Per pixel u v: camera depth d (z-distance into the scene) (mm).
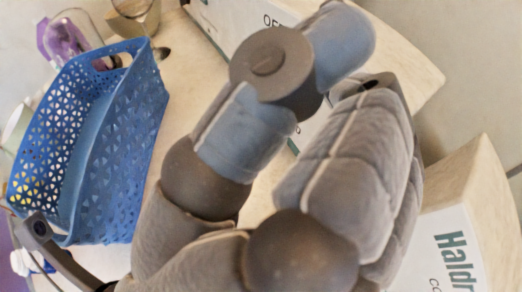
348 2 141
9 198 100
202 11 309
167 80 318
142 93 210
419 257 90
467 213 50
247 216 214
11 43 200
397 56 98
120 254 184
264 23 159
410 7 156
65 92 217
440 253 70
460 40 111
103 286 58
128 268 177
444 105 181
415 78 88
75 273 51
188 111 284
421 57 103
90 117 278
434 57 165
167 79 320
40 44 218
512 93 60
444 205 67
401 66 93
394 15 189
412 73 90
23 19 189
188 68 331
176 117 279
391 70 89
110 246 188
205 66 332
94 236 122
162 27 425
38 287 121
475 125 136
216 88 305
